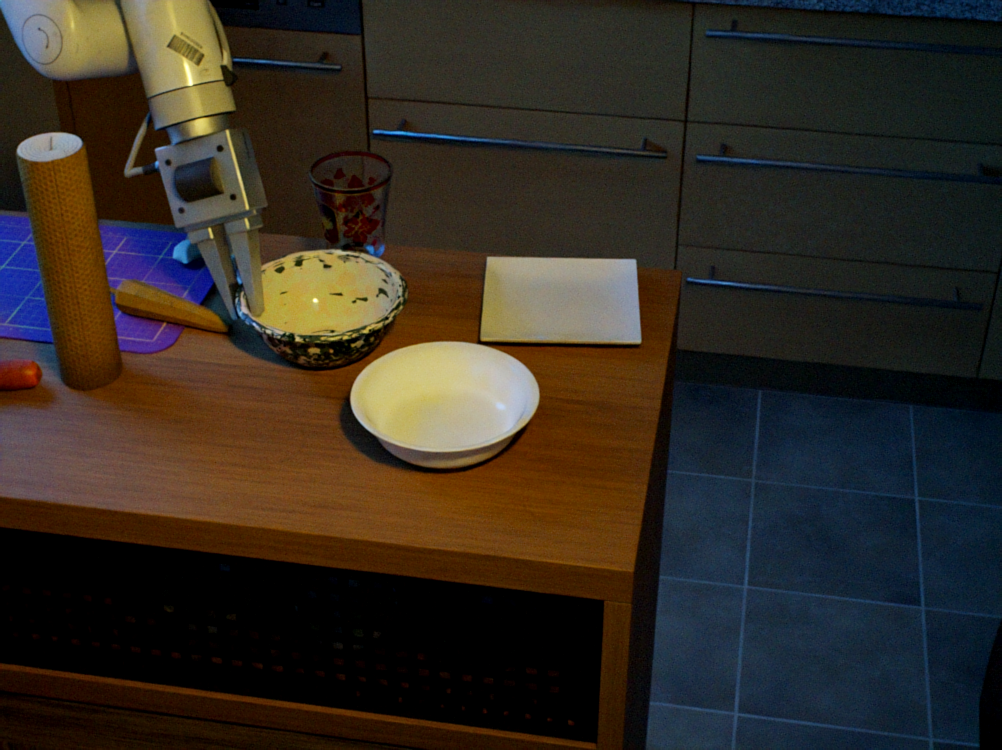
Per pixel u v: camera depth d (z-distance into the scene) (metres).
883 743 2.476
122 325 1.507
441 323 1.512
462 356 1.394
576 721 1.368
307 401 1.408
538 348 1.476
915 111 2.788
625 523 1.268
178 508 1.285
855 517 2.928
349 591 1.298
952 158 2.826
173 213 1.431
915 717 2.521
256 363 1.457
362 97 2.968
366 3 2.858
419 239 3.123
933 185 2.862
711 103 2.849
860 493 2.986
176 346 1.481
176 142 1.414
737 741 2.481
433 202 3.069
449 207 3.069
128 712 1.430
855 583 2.780
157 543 1.297
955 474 3.033
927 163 2.840
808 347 3.104
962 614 2.715
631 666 1.348
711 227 2.992
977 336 3.022
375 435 1.289
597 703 1.320
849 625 2.693
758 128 2.860
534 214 3.044
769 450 3.096
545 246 3.081
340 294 1.513
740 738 2.486
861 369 3.194
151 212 3.201
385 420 1.361
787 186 2.915
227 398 1.412
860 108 2.803
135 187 3.174
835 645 2.654
